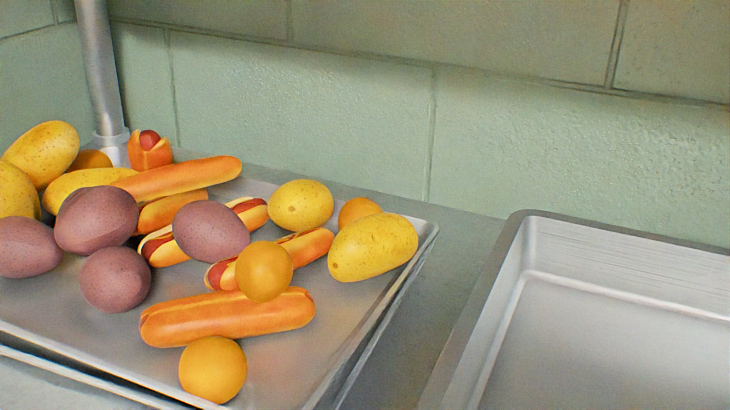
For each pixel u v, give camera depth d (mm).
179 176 713
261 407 515
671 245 624
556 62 776
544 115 808
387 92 878
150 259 653
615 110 773
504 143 843
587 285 667
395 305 635
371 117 903
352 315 618
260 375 546
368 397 564
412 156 903
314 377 545
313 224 682
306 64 909
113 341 578
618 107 770
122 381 571
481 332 533
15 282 649
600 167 807
